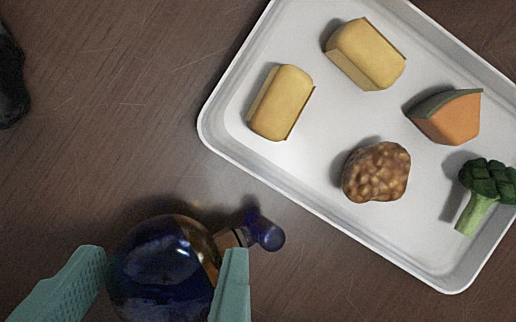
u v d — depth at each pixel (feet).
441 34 0.861
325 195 0.927
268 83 0.802
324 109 0.902
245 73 0.866
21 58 0.775
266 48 0.867
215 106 0.855
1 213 0.843
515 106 0.945
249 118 0.803
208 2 0.849
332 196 0.930
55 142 0.841
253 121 0.788
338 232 0.954
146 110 0.858
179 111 0.868
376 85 0.819
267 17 0.827
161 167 0.878
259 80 0.874
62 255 0.871
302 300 0.963
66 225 0.865
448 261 0.988
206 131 0.843
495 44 0.951
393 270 0.986
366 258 0.972
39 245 0.862
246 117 0.847
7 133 0.826
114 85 0.843
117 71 0.841
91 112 0.844
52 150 0.842
